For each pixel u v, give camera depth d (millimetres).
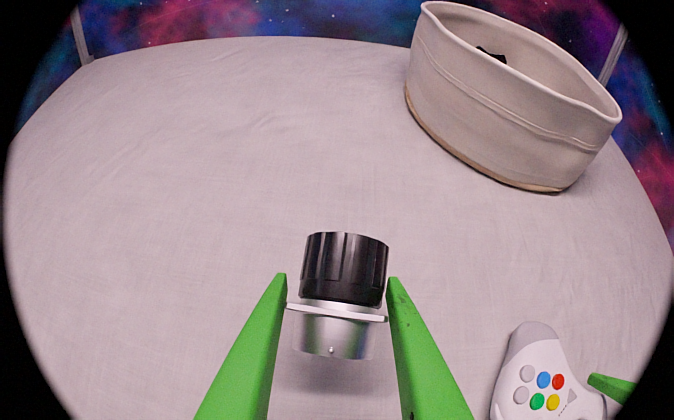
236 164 296
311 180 291
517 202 301
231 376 78
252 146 314
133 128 325
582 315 220
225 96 372
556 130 241
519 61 422
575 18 381
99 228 232
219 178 283
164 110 350
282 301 122
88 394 139
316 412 170
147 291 205
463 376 190
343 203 277
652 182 351
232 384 75
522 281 242
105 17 414
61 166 277
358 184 293
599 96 288
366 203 280
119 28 450
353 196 283
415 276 239
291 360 191
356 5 464
